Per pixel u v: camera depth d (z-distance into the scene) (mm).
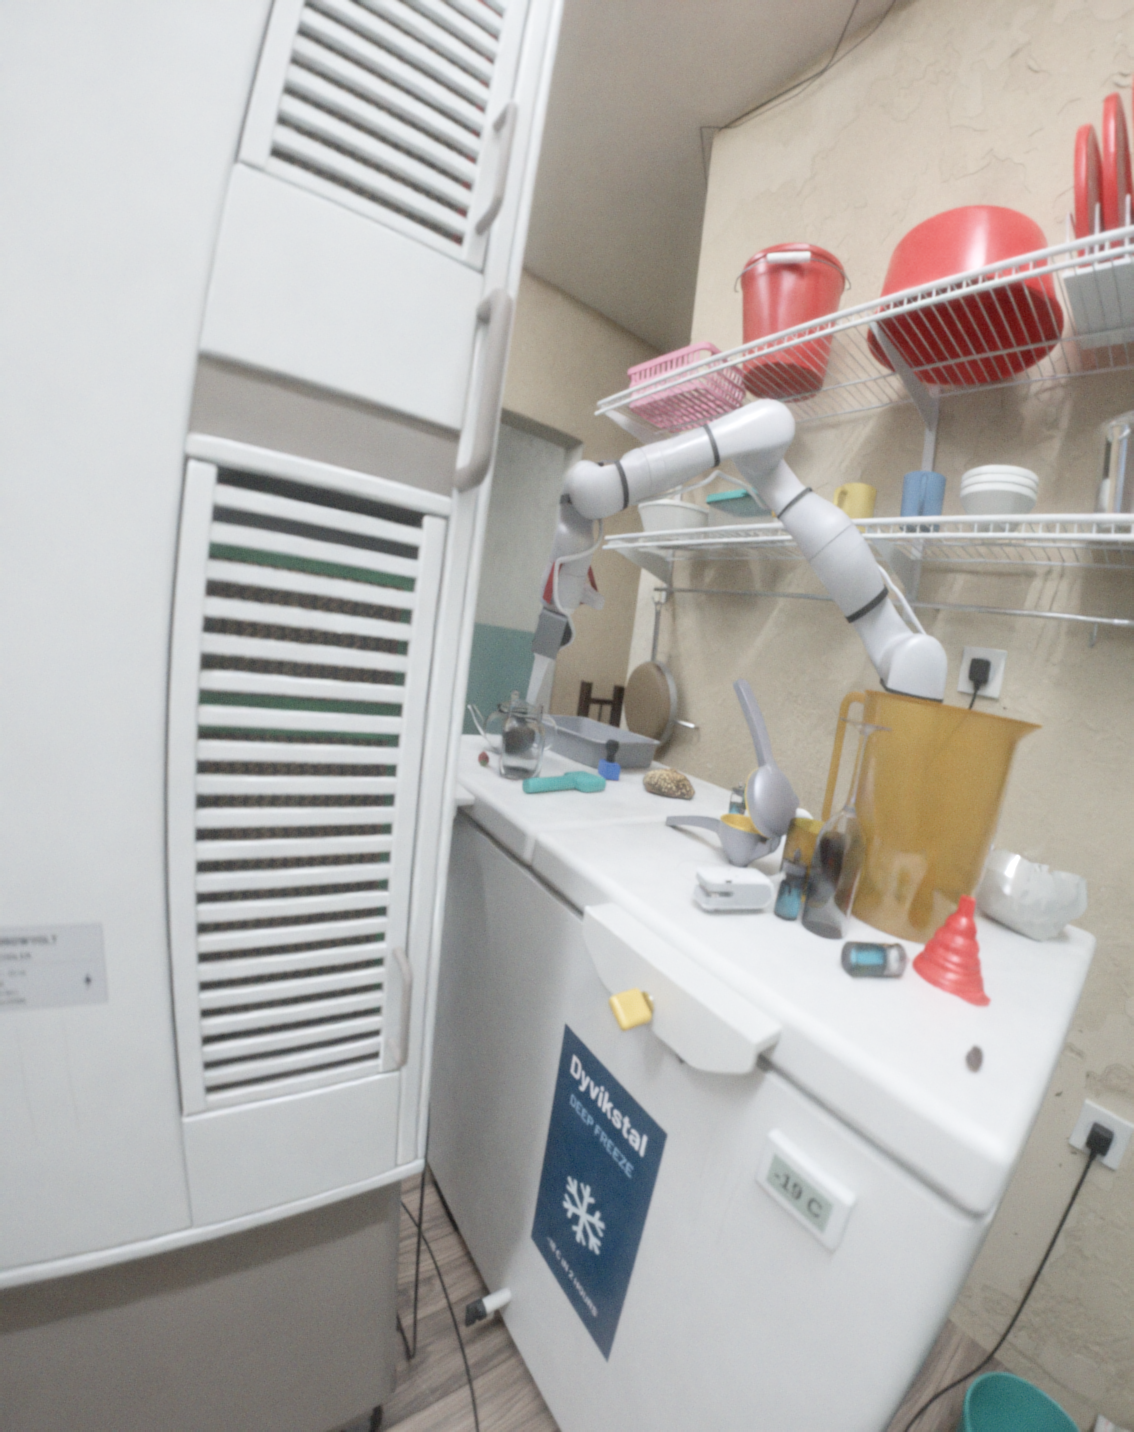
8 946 295
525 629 4325
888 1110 347
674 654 1672
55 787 304
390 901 462
